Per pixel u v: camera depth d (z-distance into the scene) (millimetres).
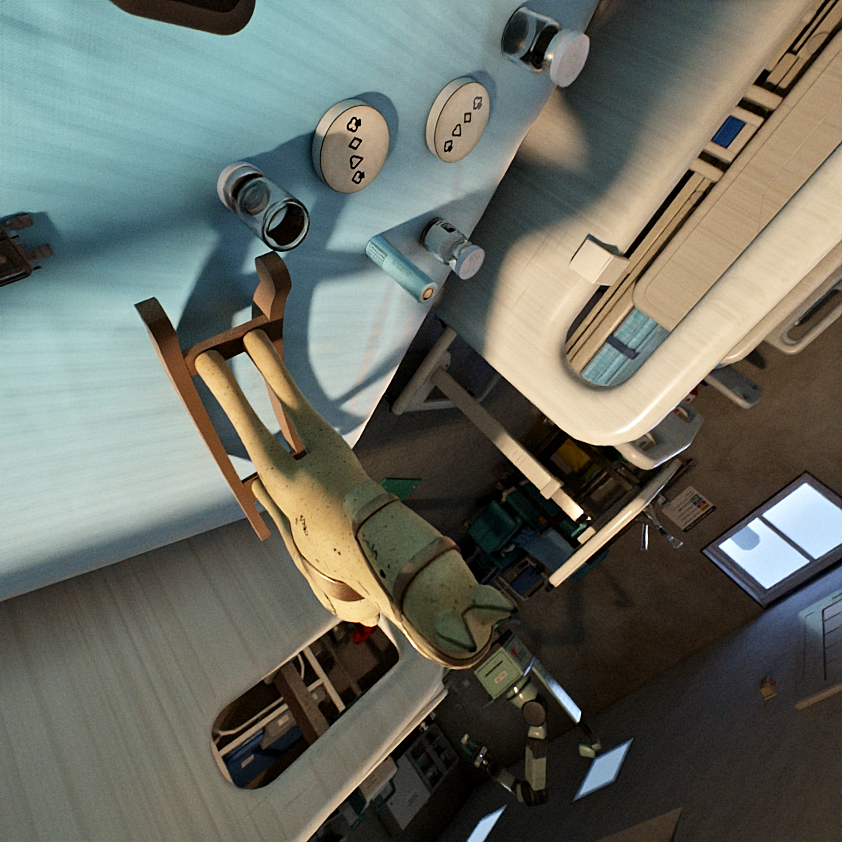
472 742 2584
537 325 470
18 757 355
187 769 394
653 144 384
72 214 222
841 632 3131
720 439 4431
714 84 354
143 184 233
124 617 456
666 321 1263
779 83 1123
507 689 2240
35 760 358
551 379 469
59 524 355
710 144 1163
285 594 550
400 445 2381
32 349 254
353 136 277
